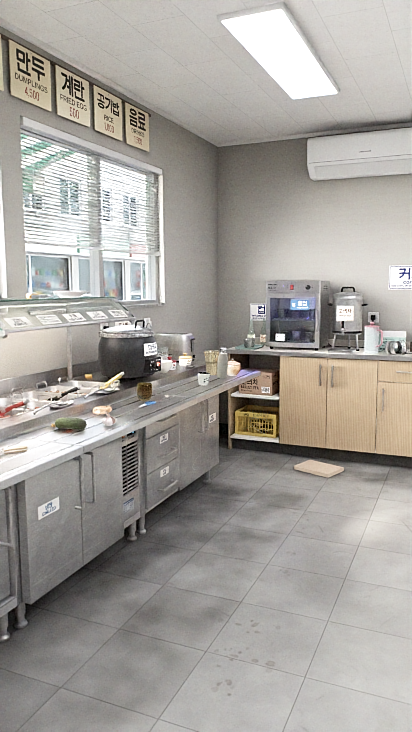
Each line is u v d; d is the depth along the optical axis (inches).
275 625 98.98
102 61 135.78
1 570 93.36
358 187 197.22
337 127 193.86
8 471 74.97
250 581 113.78
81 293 121.42
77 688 83.69
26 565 94.80
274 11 109.21
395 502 154.64
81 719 77.67
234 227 216.09
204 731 75.46
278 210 208.88
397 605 104.91
